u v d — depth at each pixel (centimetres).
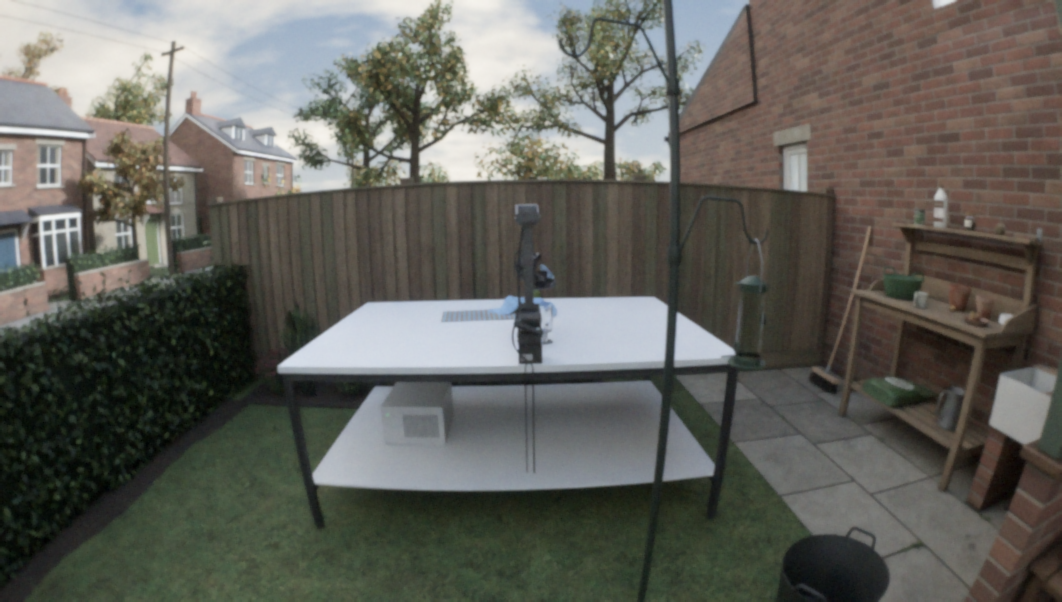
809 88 362.3
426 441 220.2
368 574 157.6
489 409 262.9
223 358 310.8
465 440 226.0
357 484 183.0
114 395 194.3
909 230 250.8
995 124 166.5
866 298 252.9
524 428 239.1
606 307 265.4
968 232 187.3
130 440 199.0
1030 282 151.1
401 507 204.6
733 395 176.9
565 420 247.7
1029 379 145.5
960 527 143.5
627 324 226.1
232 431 267.1
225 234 341.5
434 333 214.0
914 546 142.1
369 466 198.2
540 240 352.8
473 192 343.7
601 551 174.9
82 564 121.0
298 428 172.5
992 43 150.5
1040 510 63.7
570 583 157.2
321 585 148.4
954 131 201.9
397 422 217.6
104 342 189.0
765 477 218.0
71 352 160.2
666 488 217.8
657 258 358.1
